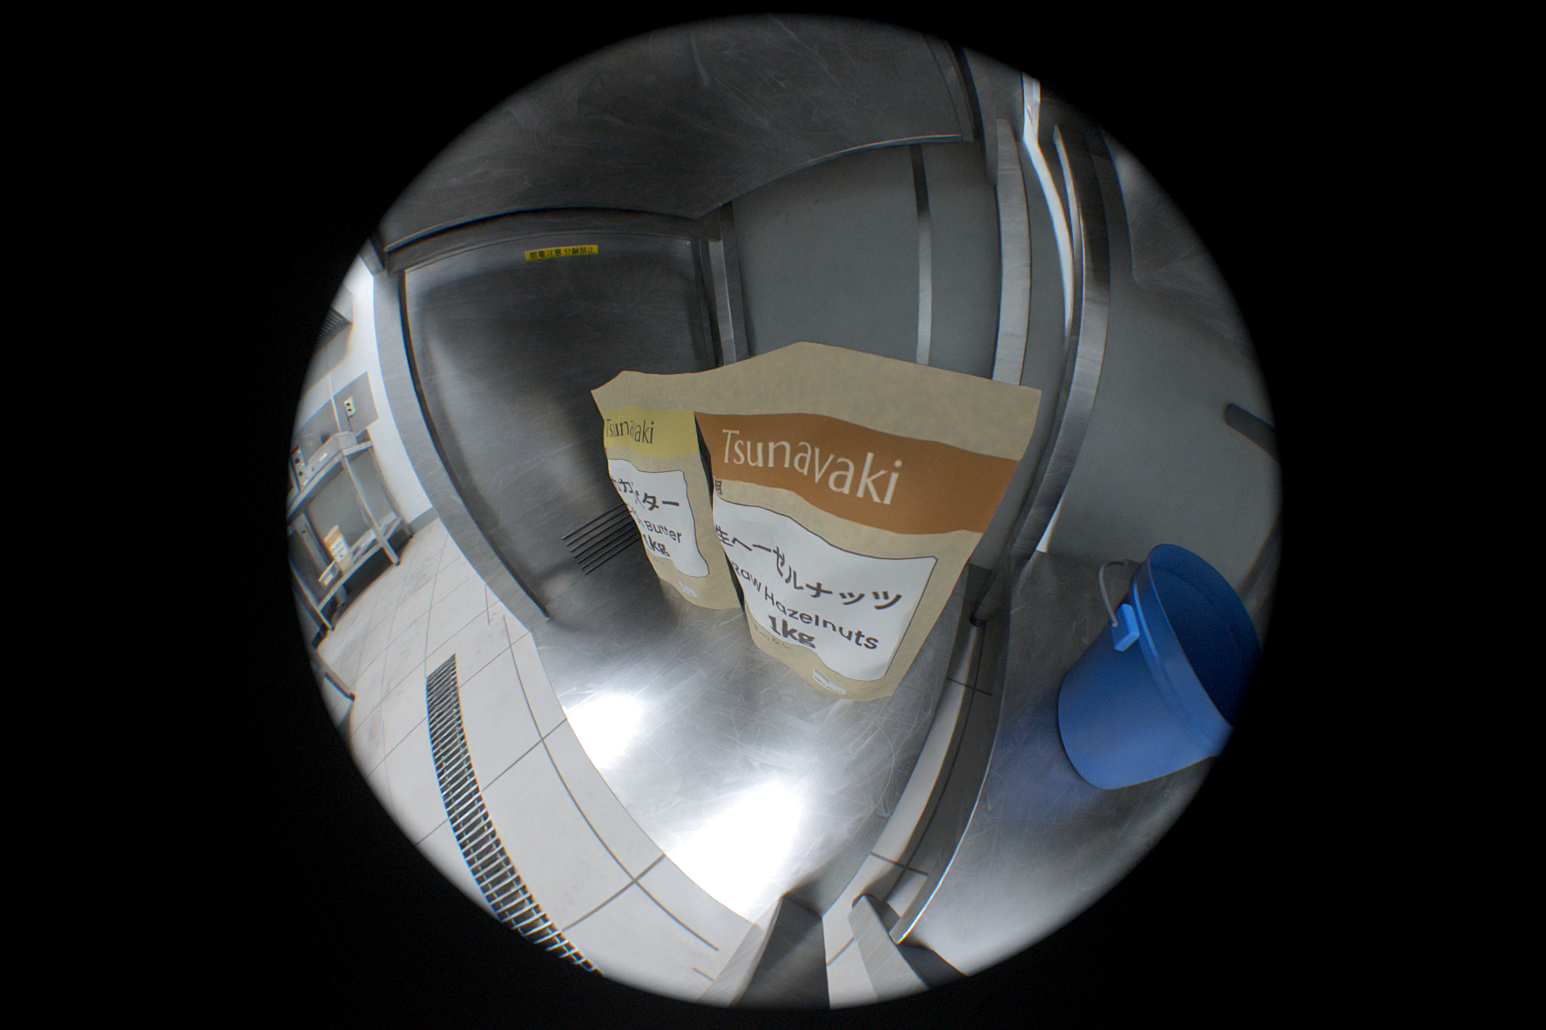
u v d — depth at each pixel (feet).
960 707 1.096
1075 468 0.924
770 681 0.795
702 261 1.506
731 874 0.319
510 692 1.137
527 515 1.043
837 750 0.599
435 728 0.655
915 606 0.429
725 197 0.766
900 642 0.481
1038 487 0.935
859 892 0.450
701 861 0.342
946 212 0.697
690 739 0.636
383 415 1.903
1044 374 0.847
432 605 1.626
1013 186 0.377
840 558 0.406
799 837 0.407
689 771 0.555
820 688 0.725
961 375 0.273
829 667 0.617
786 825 0.436
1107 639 0.412
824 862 0.345
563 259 0.762
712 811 0.464
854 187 0.813
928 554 0.370
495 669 1.248
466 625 1.520
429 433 0.457
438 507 0.535
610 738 0.608
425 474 0.473
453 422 0.645
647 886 0.432
